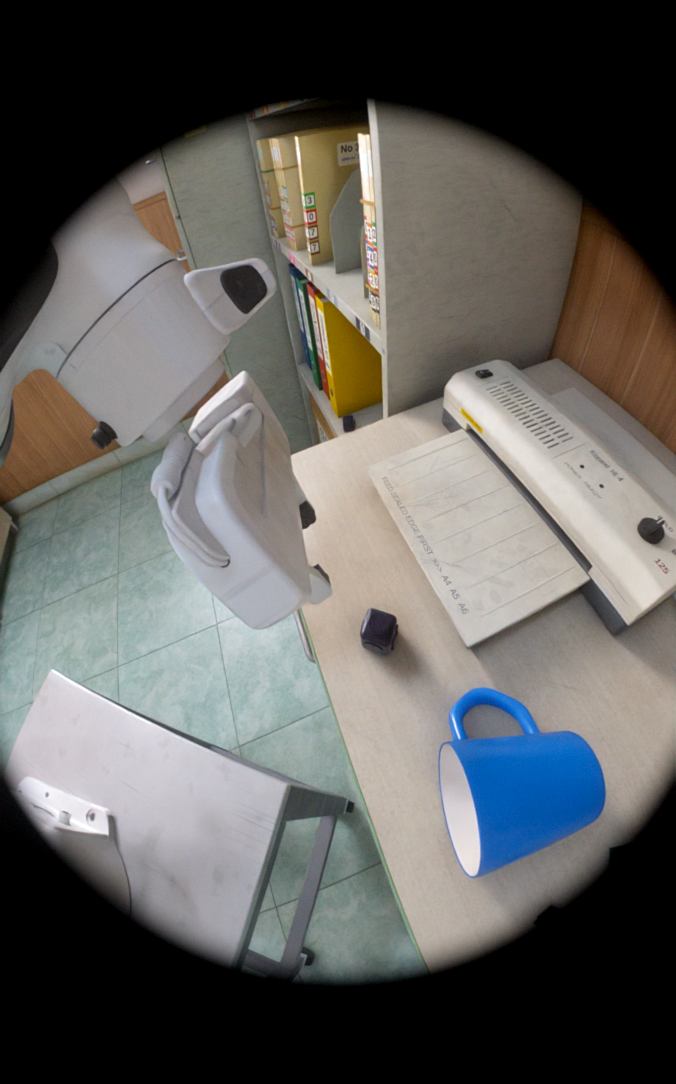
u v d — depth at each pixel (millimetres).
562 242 476
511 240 453
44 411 1483
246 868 309
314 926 757
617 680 318
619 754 283
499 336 567
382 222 389
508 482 427
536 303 544
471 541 388
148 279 144
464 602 350
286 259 1026
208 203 875
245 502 162
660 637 331
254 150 792
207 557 144
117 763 374
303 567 188
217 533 150
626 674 319
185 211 867
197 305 166
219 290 179
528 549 373
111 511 1656
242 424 206
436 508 418
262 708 1077
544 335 599
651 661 321
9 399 139
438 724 323
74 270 125
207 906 291
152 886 302
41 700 425
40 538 1630
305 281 957
